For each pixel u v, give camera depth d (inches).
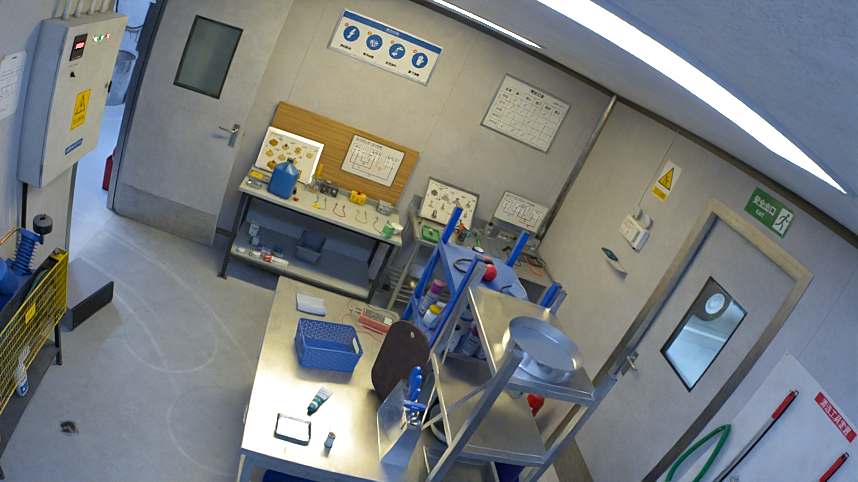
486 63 155.36
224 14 123.69
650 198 133.83
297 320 94.04
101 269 117.69
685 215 118.61
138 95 129.31
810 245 81.11
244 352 122.53
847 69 11.11
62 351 88.05
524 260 169.89
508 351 69.83
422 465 80.84
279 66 145.10
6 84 56.60
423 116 159.86
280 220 167.04
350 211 150.51
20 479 56.94
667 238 122.45
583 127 169.61
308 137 154.28
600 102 166.51
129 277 121.91
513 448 73.48
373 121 157.96
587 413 69.27
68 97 72.79
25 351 64.49
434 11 145.68
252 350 124.71
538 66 158.14
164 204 144.29
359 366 90.85
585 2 25.08
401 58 150.41
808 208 83.42
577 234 163.25
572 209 171.22
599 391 67.99
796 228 85.48
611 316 133.38
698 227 112.71
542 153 171.55
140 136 133.07
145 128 132.43
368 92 153.65
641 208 136.30
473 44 152.07
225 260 142.34
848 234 72.69
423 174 168.34
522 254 174.07
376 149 159.52
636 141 147.97
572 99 164.68
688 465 90.50
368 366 92.03
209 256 150.11
